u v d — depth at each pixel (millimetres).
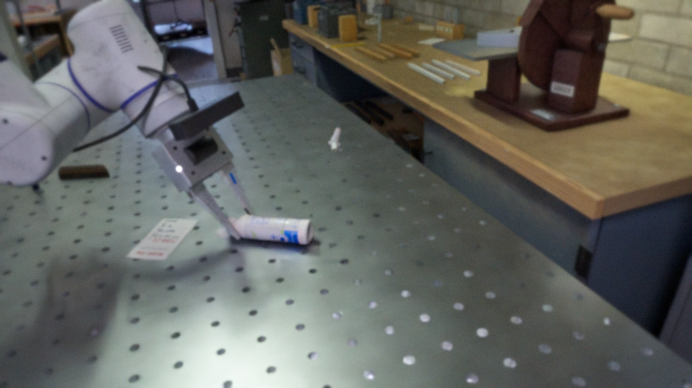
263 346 556
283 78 1709
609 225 829
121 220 845
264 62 4263
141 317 612
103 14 638
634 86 1297
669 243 919
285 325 585
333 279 661
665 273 964
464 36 2097
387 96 2708
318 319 591
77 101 641
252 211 782
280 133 1198
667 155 890
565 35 1038
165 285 670
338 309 605
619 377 485
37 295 665
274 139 1162
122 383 517
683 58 1203
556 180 842
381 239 743
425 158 1415
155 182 981
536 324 561
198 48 7108
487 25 1984
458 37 2051
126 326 598
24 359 555
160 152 688
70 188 980
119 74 653
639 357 506
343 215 816
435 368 512
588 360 508
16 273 716
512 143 984
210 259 721
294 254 720
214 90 1619
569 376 491
